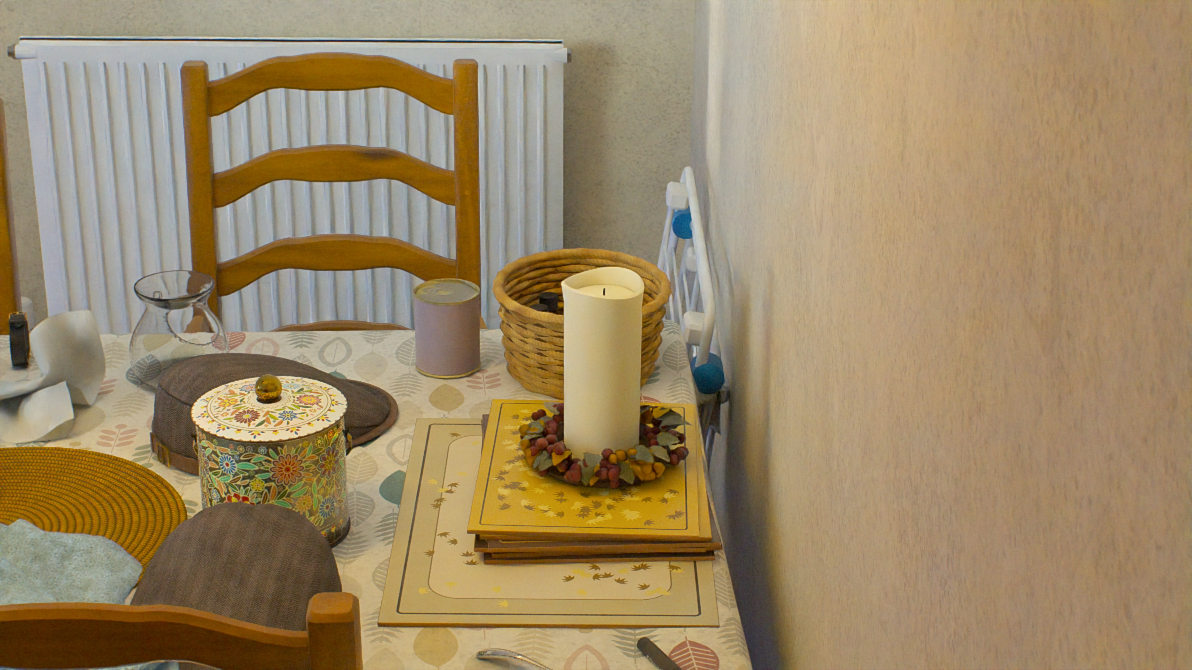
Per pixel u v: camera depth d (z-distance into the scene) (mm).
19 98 3329
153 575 1655
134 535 1846
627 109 3339
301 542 1679
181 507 1896
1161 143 647
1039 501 815
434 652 1670
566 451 1876
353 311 3393
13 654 1294
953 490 1002
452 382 2188
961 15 988
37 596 1576
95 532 1850
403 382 2187
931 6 1073
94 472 1964
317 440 1782
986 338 923
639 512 1834
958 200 994
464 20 3278
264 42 3214
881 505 1238
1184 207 622
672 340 2276
